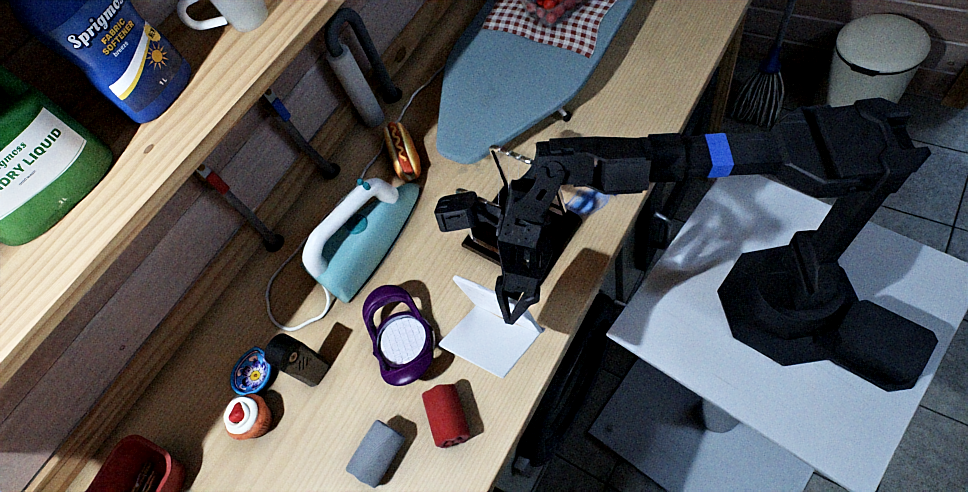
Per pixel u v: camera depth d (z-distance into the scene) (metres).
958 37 1.788
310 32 0.780
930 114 1.977
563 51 1.137
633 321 0.982
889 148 0.553
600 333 1.448
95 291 0.927
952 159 1.878
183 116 0.730
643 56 1.194
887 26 1.731
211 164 1.026
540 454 1.242
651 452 1.629
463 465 0.864
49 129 0.632
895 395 0.838
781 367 0.892
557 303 0.961
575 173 0.590
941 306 0.884
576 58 1.120
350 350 1.005
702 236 1.032
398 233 1.097
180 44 0.814
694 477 1.573
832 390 0.860
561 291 0.971
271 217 1.172
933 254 0.926
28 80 0.745
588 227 1.021
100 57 0.656
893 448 0.806
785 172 0.576
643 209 1.368
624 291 1.668
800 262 0.827
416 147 1.211
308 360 0.935
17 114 0.603
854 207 0.662
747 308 0.941
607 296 1.341
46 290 0.630
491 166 1.140
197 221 1.044
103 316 0.955
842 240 0.713
